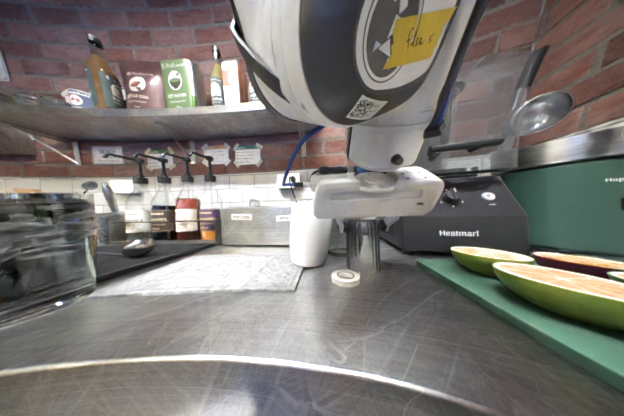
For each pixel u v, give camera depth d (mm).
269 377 130
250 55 147
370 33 90
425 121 164
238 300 215
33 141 1028
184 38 898
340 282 243
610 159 402
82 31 975
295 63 103
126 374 148
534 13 682
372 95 107
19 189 534
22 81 1026
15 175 1050
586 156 407
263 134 830
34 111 767
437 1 98
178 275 303
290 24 96
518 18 687
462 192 399
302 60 98
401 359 132
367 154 189
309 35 90
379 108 123
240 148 861
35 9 1001
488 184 399
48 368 158
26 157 1039
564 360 149
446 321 175
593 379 139
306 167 808
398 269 308
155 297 240
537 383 129
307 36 91
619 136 393
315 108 117
